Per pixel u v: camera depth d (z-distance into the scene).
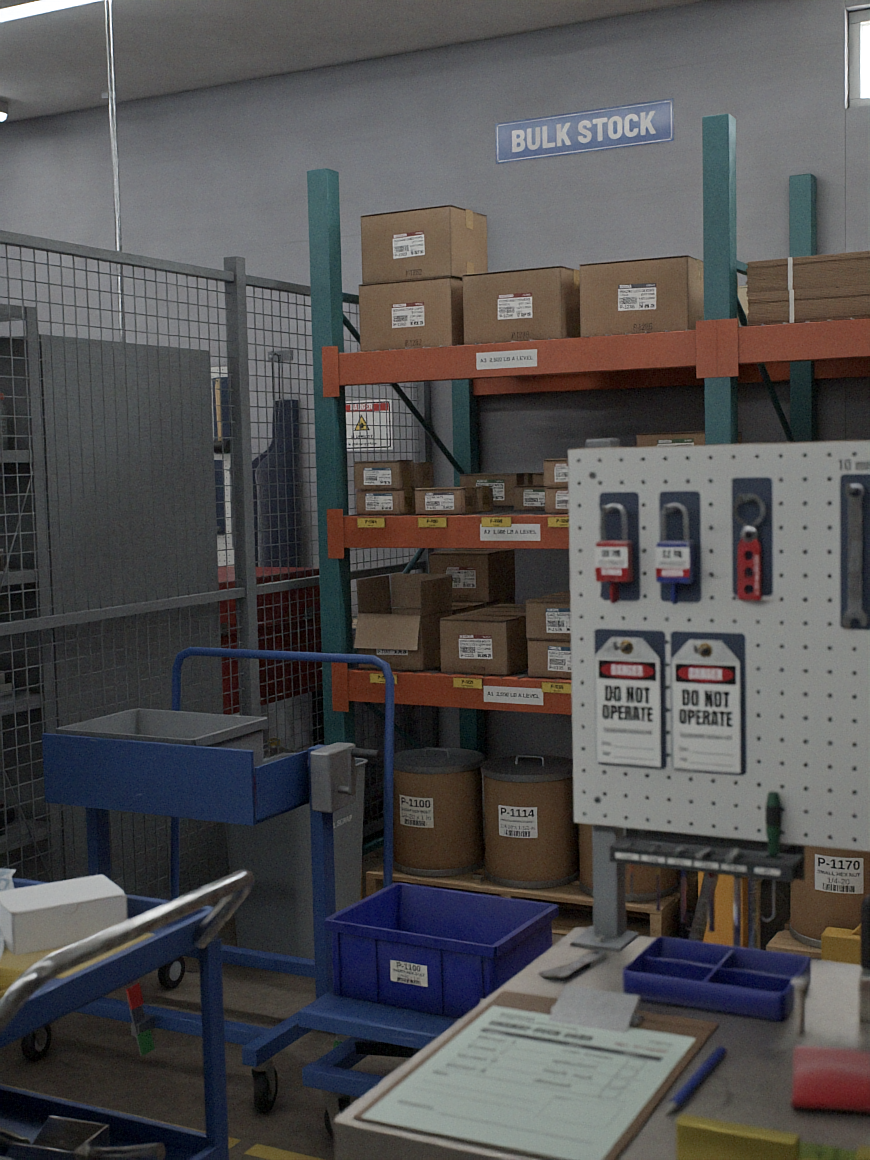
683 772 1.602
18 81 5.883
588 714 1.649
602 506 1.570
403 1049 3.129
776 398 4.604
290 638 4.863
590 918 4.612
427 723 5.751
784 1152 1.094
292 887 4.153
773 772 1.555
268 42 5.428
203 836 4.558
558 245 5.393
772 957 1.540
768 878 1.528
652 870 4.387
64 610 3.876
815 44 4.906
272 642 5.154
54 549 3.842
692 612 1.582
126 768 3.438
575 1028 1.412
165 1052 3.632
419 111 5.610
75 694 3.929
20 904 1.883
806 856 3.938
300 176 5.881
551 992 1.520
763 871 1.530
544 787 4.518
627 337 4.166
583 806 1.661
